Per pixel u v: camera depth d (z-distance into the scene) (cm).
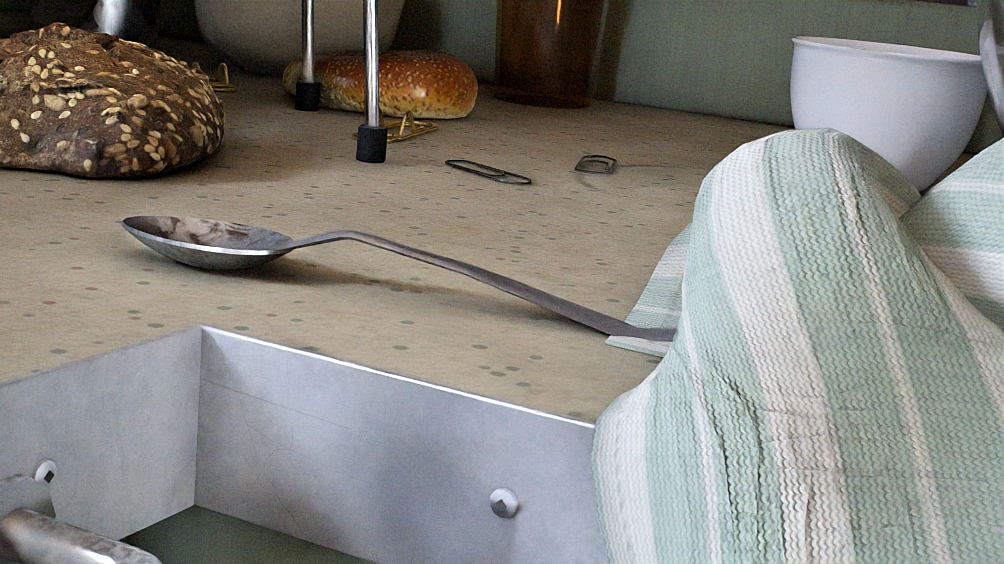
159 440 30.7
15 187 44.6
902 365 25.7
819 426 24.6
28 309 31.5
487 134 67.4
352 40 81.7
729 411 24.7
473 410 28.5
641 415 26.0
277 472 31.1
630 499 26.0
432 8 92.7
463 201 49.6
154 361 30.0
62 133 47.2
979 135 78.4
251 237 37.9
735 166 29.0
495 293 37.1
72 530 26.1
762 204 27.3
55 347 29.1
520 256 41.8
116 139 46.9
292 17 79.7
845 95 59.0
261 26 80.0
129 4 88.7
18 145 47.2
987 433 25.6
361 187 50.4
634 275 40.8
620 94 87.7
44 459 27.6
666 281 36.6
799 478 24.1
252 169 51.9
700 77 85.2
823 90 59.7
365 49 55.3
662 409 25.6
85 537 25.9
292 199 47.0
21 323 30.5
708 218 28.1
